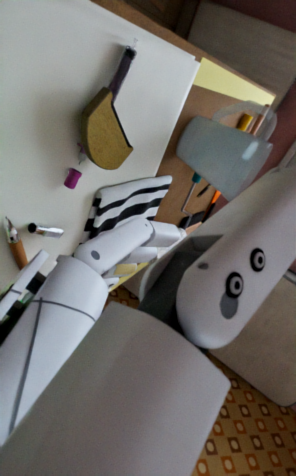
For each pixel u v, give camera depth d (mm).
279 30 1161
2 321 117
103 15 221
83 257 88
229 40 1270
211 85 451
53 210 317
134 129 351
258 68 1245
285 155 1329
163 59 314
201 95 446
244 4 1263
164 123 403
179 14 1415
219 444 1527
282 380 1703
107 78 263
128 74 283
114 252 101
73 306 71
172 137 453
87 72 241
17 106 208
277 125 1355
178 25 1444
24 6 173
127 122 330
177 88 374
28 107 216
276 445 1643
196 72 387
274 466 1544
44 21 188
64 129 258
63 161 283
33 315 63
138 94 315
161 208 624
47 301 67
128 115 324
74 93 243
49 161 267
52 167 275
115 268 160
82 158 285
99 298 81
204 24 1311
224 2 1304
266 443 1630
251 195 52
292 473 1551
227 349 1832
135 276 2012
